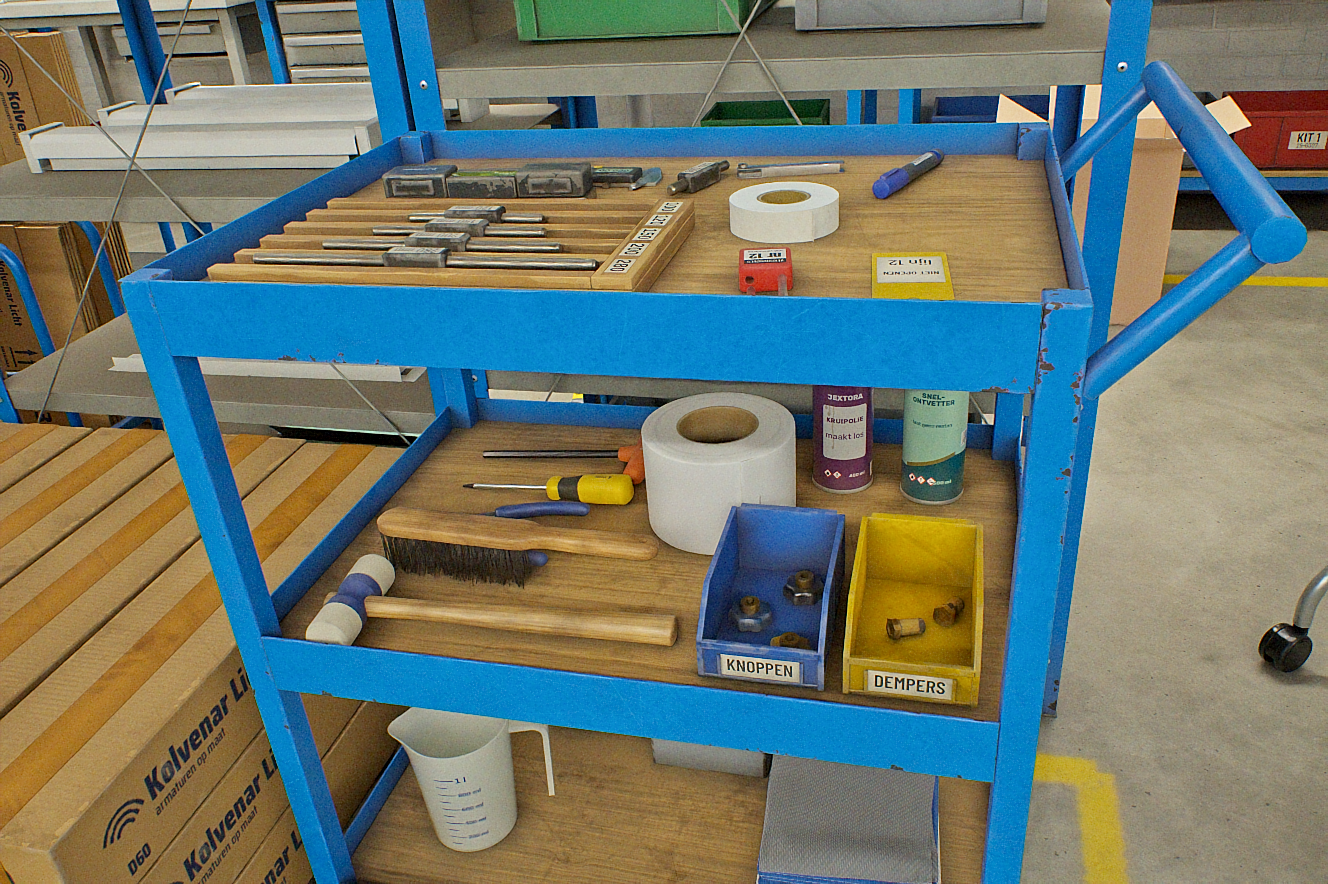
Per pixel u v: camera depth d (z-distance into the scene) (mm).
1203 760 1462
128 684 1017
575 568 1055
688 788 1217
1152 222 2614
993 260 789
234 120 1744
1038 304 633
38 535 1271
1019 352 650
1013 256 794
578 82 1279
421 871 1140
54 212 1560
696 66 1237
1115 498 2048
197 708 1010
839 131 1080
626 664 923
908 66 1181
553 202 919
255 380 1718
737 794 1204
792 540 995
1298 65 3433
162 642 1071
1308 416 2276
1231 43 3448
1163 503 2022
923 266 784
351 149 1546
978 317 646
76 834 872
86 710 988
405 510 1056
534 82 1293
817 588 966
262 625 945
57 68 2059
